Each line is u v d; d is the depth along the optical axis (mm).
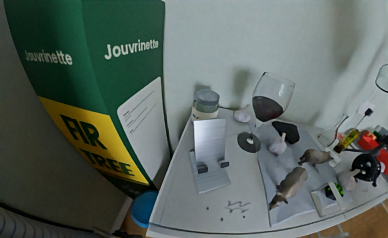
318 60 343
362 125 530
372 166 213
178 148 251
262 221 158
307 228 149
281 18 281
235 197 189
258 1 260
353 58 322
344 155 357
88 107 145
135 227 464
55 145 180
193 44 331
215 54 350
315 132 457
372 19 231
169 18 284
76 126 171
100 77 127
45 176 137
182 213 146
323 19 267
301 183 185
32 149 114
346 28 269
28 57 73
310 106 454
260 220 159
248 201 186
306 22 280
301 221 160
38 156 127
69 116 154
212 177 210
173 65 368
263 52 342
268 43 326
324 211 176
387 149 411
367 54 304
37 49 73
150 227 116
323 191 219
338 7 238
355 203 188
